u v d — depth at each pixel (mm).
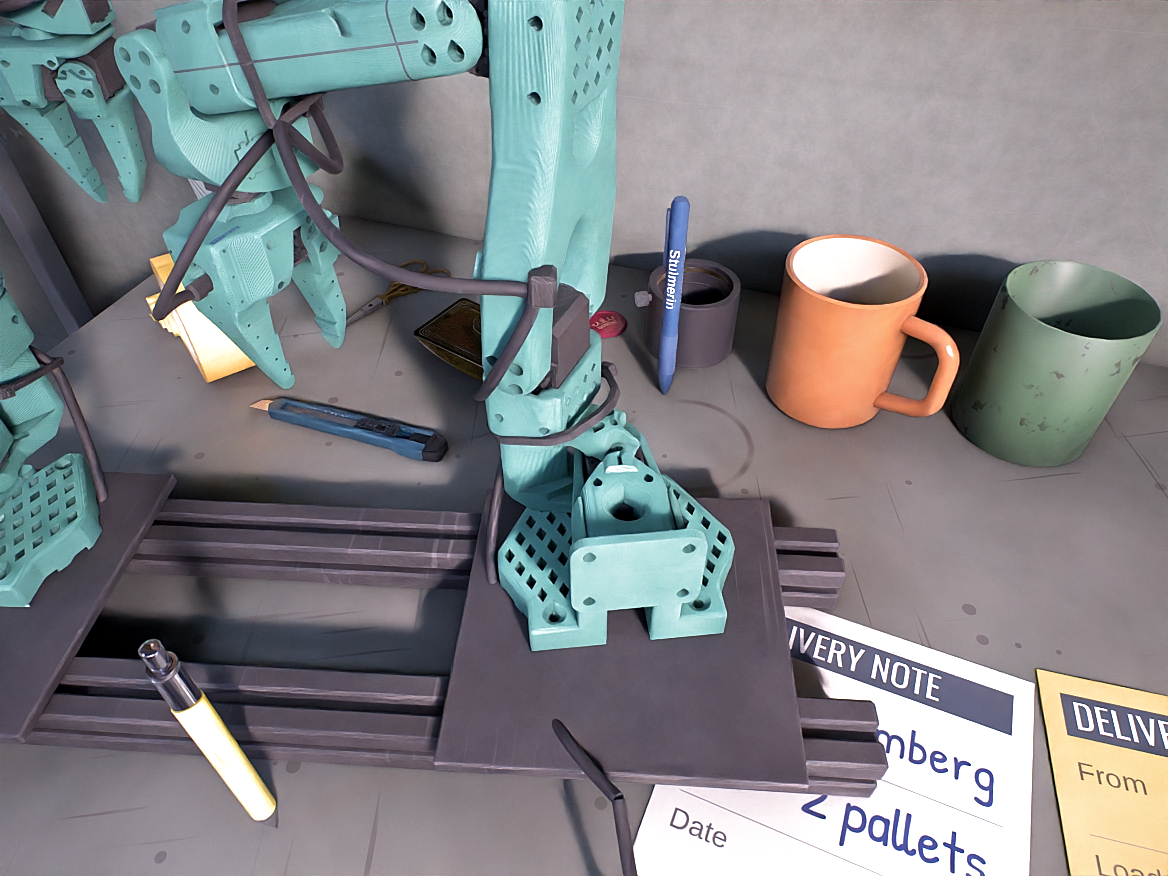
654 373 544
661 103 548
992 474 473
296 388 537
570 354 321
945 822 330
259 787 302
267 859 323
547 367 304
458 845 326
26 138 788
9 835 331
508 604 366
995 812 332
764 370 545
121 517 406
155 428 509
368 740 329
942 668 381
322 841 328
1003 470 475
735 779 307
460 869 320
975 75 473
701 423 508
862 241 487
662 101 547
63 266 865
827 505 457
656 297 524
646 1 508
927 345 564
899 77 487
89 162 491
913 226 545
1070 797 337
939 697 370
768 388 519
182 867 321
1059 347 421
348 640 396
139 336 581
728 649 348
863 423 506
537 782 345
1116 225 501
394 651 391
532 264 261
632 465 327
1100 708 365
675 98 543
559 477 377
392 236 680
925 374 541
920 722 361
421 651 391
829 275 506
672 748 316
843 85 501
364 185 683
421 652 391
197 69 280
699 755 314
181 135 309
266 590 418
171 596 416
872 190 538
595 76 248
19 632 358
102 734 348
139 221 812
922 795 338
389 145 647
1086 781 341
